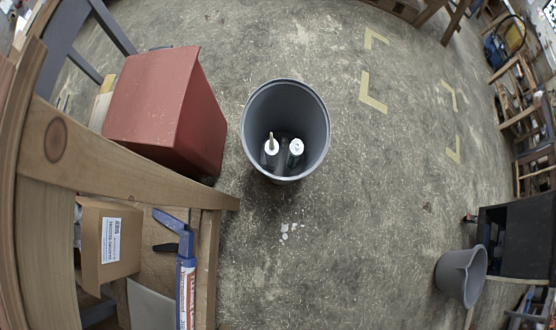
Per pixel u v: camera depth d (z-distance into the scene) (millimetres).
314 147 660
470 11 1211
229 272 729
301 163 821
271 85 552
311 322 691
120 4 1116
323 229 774
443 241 758
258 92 546
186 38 962
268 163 730
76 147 79
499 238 579
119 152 133
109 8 1126
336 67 932
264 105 621
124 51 487
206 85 524
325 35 977
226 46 945
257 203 789
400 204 798
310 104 589
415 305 691
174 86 396
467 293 495
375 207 795
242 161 822
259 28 975
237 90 889
